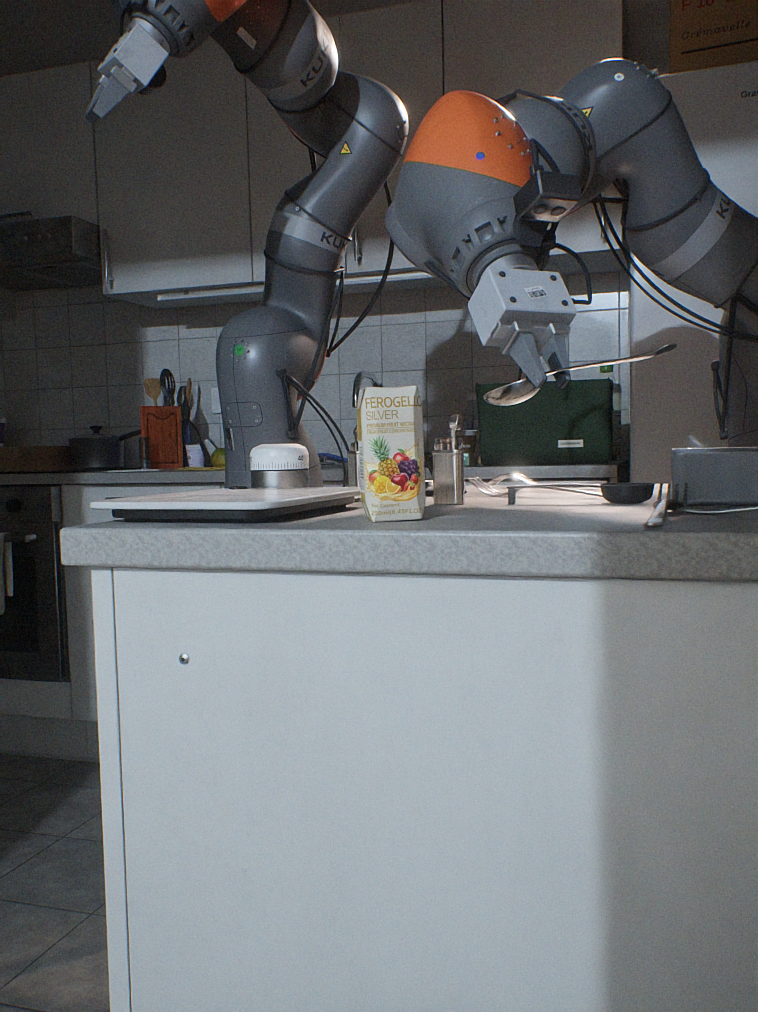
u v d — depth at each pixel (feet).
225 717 2.203
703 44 7.054
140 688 2.273
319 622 2.105
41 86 9.442
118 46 3.616
